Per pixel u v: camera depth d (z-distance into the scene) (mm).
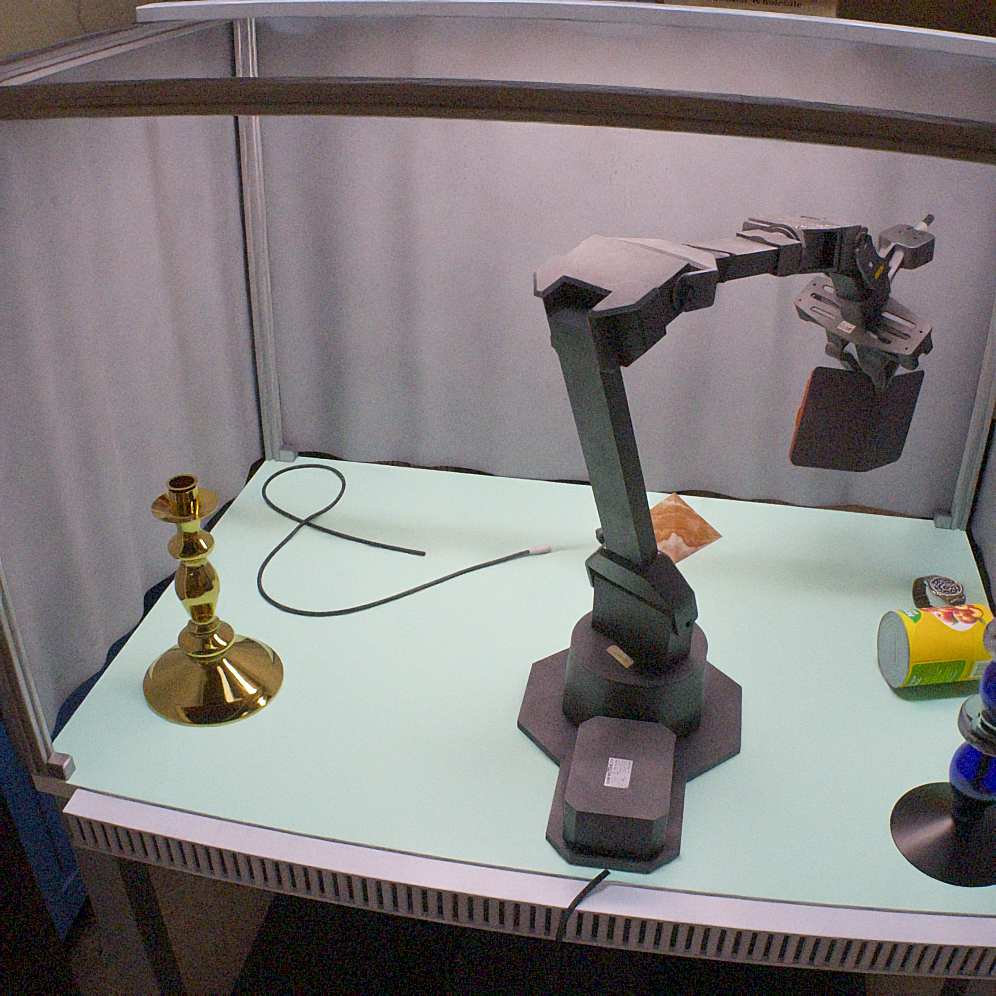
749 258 844
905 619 1014
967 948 768
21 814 1529
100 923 1027
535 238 1256
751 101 546
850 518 1326
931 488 1310
